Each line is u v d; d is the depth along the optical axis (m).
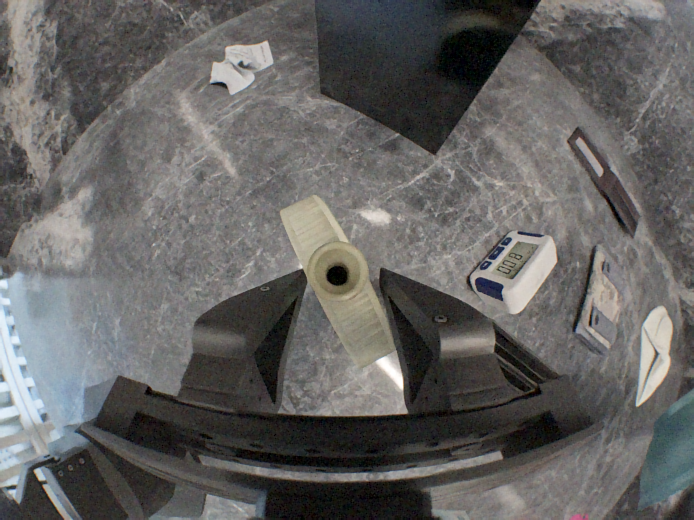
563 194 0.265
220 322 0.073
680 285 0.251
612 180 0.264
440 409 0.061
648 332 0.233
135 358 0.213
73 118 0.213
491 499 0.202
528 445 0.056
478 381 0.063
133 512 0.109
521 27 0.085
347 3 0.132
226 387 0.061
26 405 0.277
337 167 0.252
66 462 0.083
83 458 0.106
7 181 0.150
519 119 0.278
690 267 0.211
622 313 0.246
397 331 0.114
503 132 0.272
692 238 0.191
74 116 0.212
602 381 0.229
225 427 0.052
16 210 0.195
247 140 0.253
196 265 0.231
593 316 0.219
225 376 0.064
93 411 0.186
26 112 0.124
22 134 0.138
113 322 0.216
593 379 0.230
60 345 0.203
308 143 0.255
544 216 0.257
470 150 0.263
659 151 0.207
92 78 0.194
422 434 0.053
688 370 0.219
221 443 0.055
